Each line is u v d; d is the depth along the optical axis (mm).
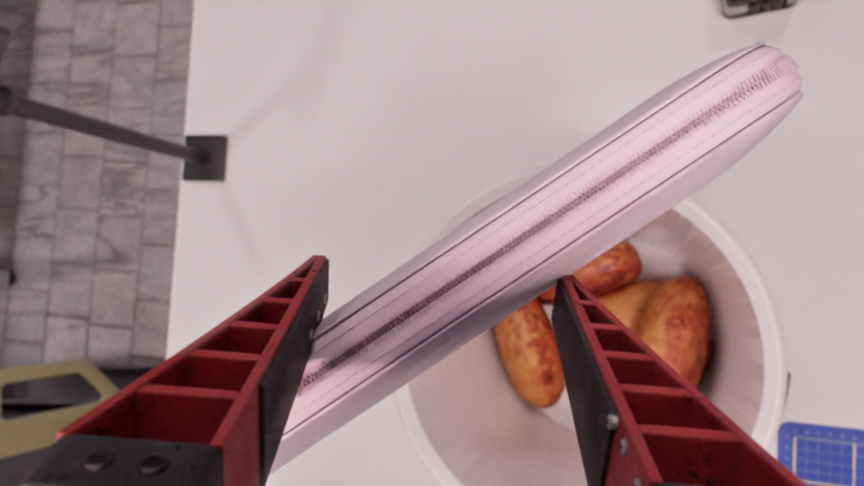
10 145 2099
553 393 720
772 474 124
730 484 135
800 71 714
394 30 860
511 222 192
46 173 2048
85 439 117
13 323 2043
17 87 2108
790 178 709
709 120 190
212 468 114
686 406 147
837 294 688
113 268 1947
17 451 1081
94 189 1988
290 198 887
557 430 736
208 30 946
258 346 164
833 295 689
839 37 705
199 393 133
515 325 699
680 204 491
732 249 478
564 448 691
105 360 1931
